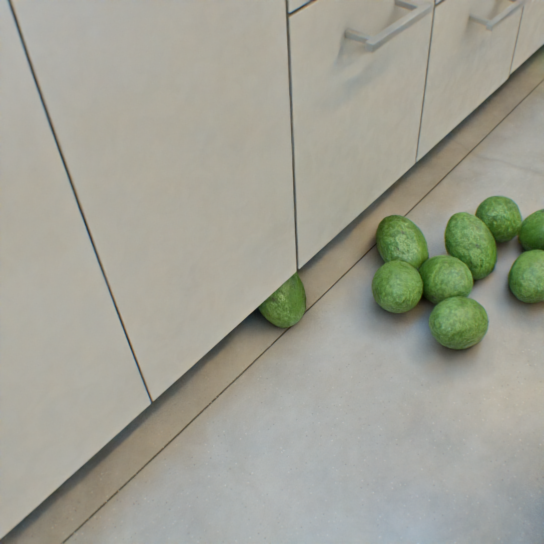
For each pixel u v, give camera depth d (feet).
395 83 2.734
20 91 1.405
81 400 2.112
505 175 3.727
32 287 1.714
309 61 2.187
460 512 2.452
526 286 2.935
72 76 1.493
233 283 2.500
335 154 2.630
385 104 2.755
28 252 1.646
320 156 2.546
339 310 3.135
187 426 2.761
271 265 2.662
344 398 2.816
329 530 2.436
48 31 1.385
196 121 1.902
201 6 1.695
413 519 2.446
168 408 2.823
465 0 2.872
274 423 2.752
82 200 1.707
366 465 2.605
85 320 1.943
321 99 2.357
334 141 2.574
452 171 3.768
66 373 1.989
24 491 2.101
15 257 1.620
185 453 2.678
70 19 1.413
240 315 2.662
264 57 1.997
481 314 2.802
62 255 1.745
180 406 2.827
